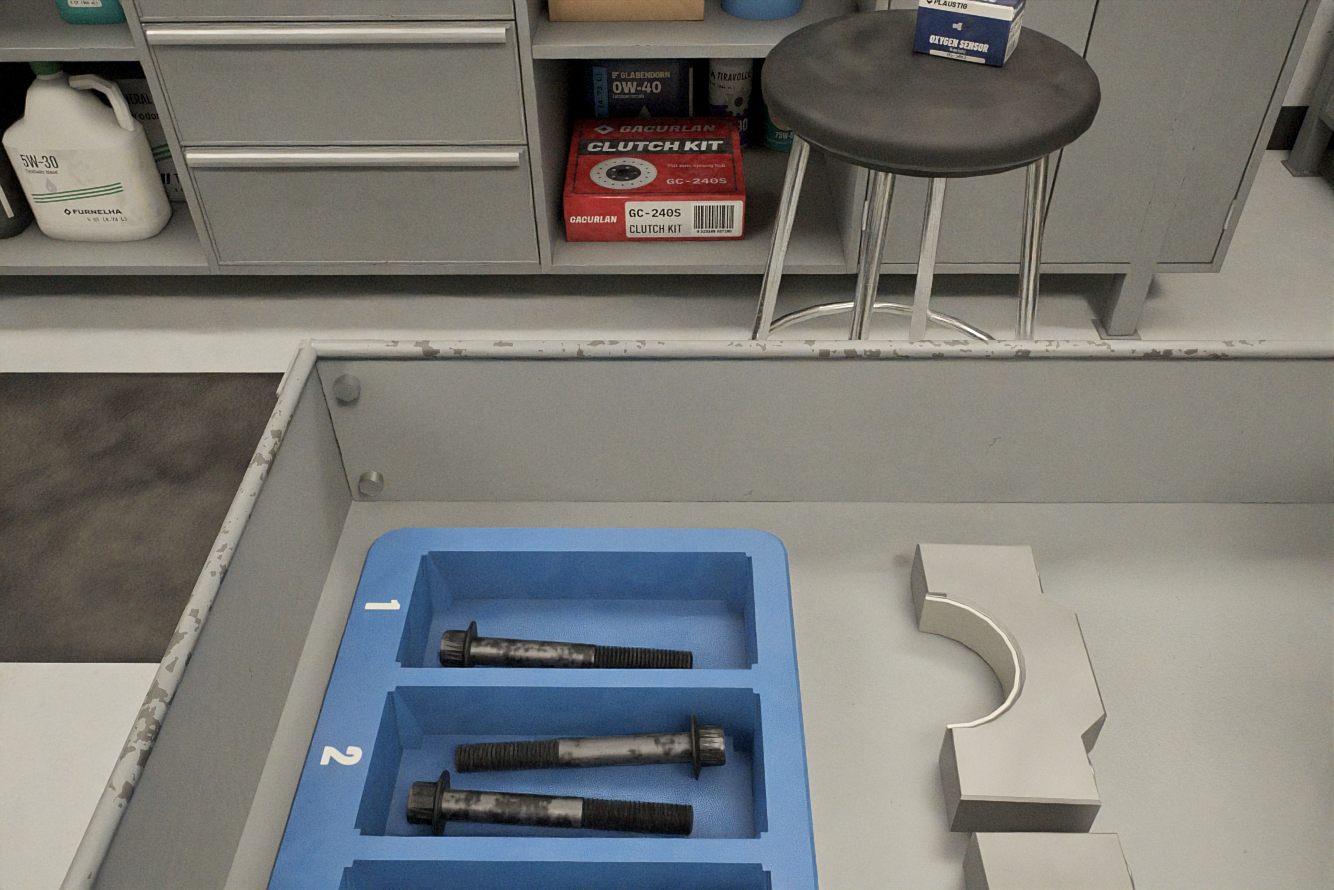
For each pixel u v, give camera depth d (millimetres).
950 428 449
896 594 438
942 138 1026
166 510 1572
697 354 421
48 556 1507
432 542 420
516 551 416
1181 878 348
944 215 1732
